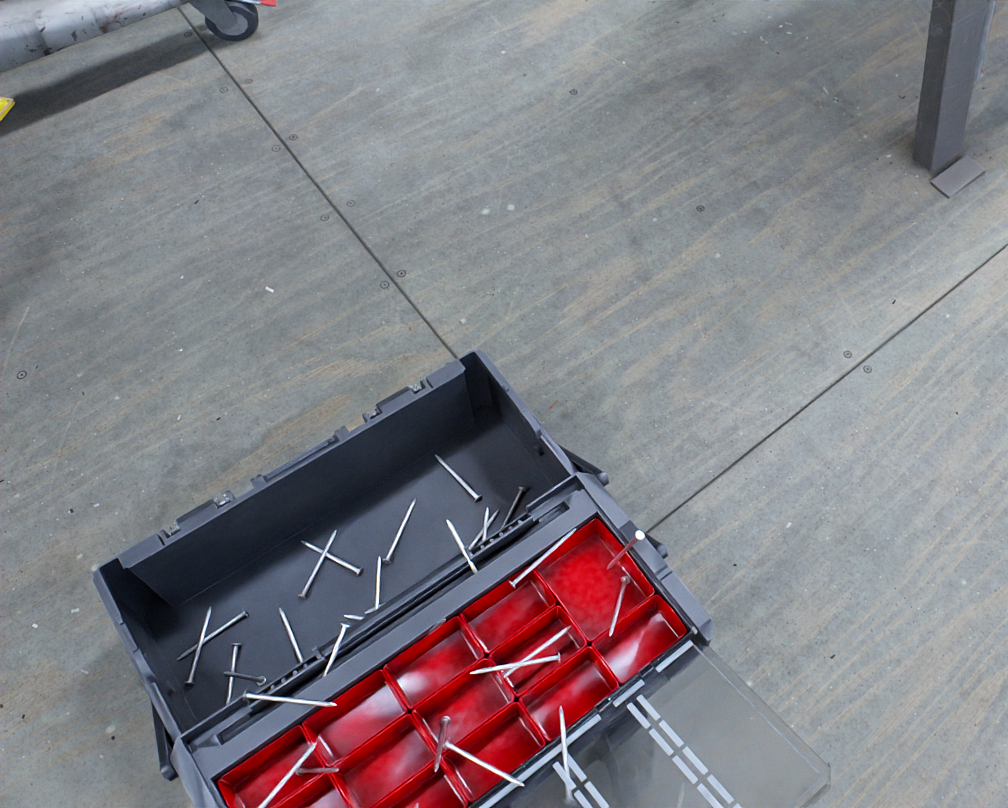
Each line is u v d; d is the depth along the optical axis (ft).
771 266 4.376
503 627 2.852
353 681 2.590
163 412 3.542
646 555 2.903
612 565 2.977
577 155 4.608
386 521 3.397
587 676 2.804
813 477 3.783
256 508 3.048
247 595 3.167
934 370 4.164
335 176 4.328
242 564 3.212
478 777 2.596
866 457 3.868
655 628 2.917
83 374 3.578
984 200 4.811
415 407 3.301
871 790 3.122
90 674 2.963
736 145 4.795
